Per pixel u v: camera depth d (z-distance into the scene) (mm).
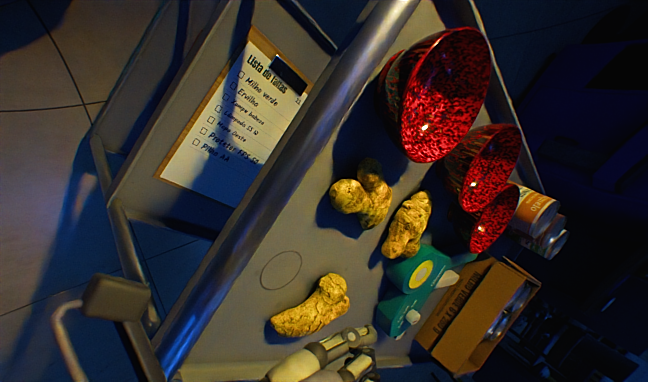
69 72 872
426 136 369
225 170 680
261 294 380
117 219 528
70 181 982
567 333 3146
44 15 813
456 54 334
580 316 2222
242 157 689
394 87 288
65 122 912
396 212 459
